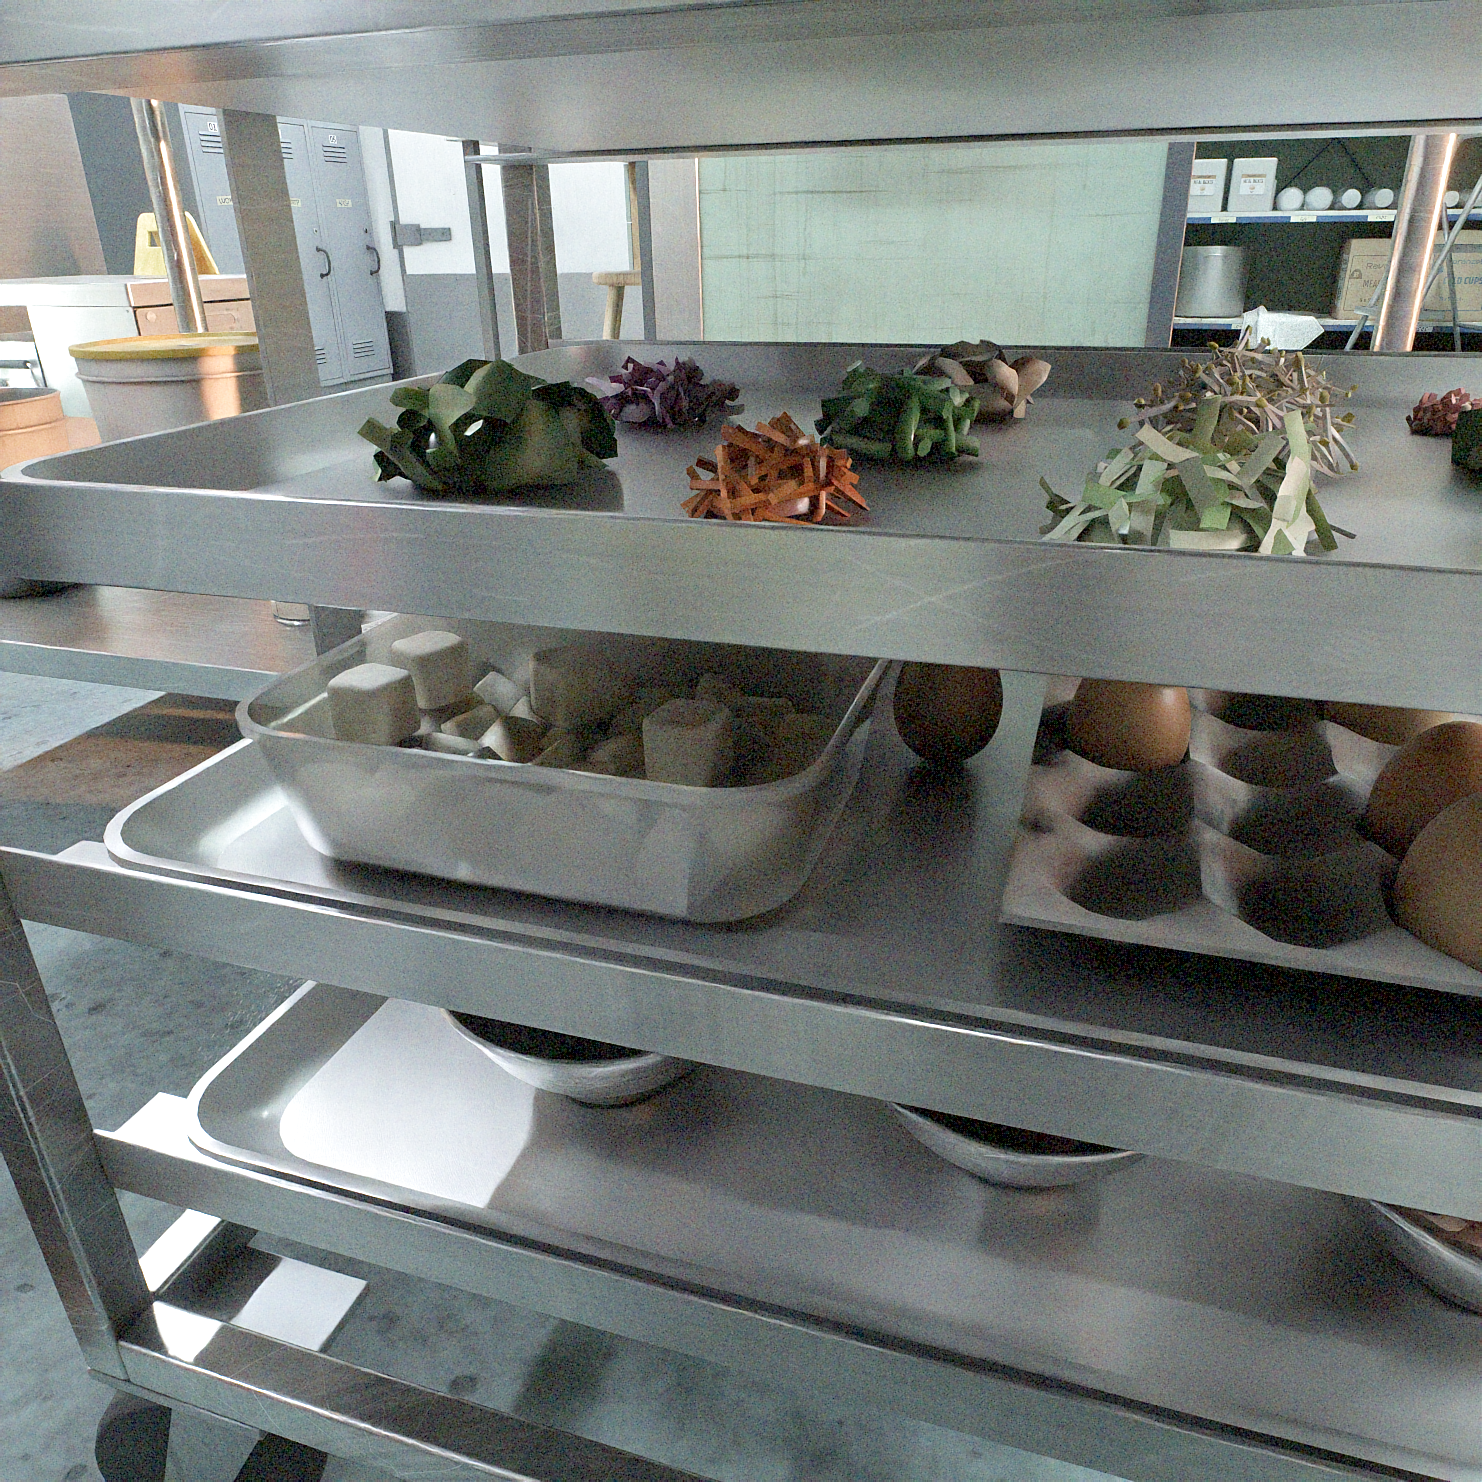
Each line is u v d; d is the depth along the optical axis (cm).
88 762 127.5
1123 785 39.2
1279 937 33.0
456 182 406.9
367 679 39.9
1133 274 219.1
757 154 57.1
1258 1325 35.1
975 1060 26.9
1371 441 44.0
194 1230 47.2
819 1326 32.8
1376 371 52.6
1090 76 31.8
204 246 253.1
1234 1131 25.5
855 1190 40.4
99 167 350.1
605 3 20.0
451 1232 36.1
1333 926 32.4
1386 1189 24.9
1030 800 37.4
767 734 42.0
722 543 23.5
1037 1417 31.2
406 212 417.3
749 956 33.4
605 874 34.7
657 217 241.9
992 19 21.2
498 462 36.7
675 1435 55.0
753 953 33.6
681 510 34.6
